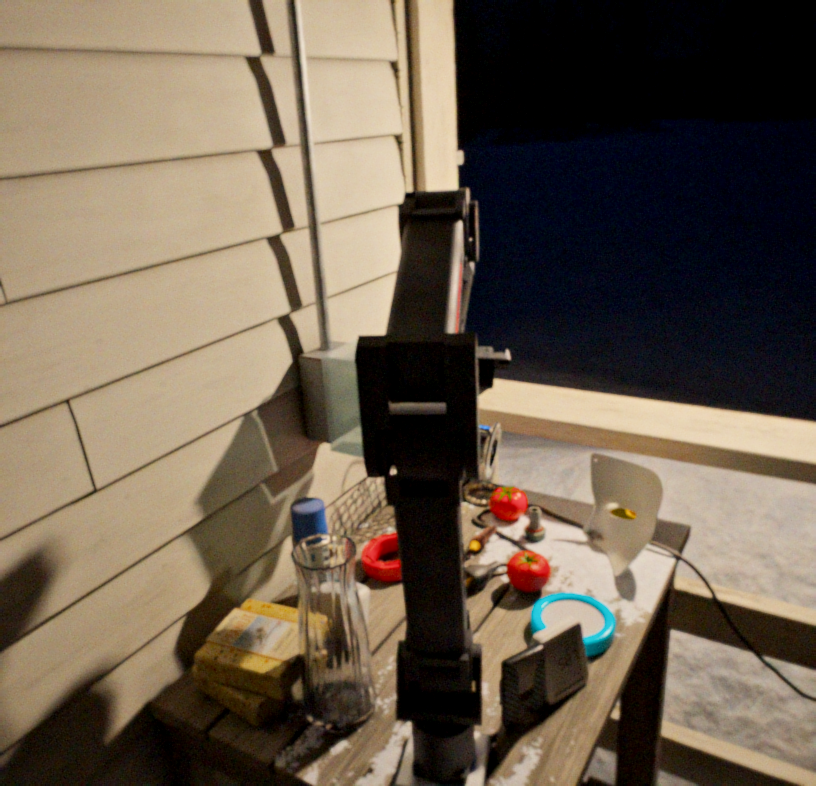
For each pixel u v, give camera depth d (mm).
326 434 1030
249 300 922
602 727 781
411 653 677
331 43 983
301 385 1026
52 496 724
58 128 676
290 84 934
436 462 544
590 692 821
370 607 987
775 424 1114
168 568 875
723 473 1659
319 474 1106
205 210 841
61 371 713
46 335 698
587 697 815
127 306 772
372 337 533
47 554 732
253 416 969
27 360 684
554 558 1065
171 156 785
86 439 750
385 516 1207
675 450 1095
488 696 825
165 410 833
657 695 1193
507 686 760
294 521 951
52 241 687
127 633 831
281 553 1058
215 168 852
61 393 714
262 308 942
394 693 839
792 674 1388
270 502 1018
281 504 1038
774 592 1452
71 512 754
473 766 721
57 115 675
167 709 838
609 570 1030
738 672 1438
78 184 709
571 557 1065
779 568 1464
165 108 775
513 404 1254
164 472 850
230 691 815
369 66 1077
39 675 744
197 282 850
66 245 699
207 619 943
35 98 657
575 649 821
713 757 1300
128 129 739
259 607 899
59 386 712
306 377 1014
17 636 710
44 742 762
